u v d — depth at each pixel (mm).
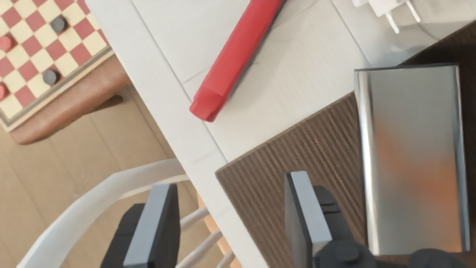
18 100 730
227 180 336
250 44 312
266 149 334
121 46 342
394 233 302
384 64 330
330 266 82
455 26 327
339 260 83
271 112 335
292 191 113
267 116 336
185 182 1104
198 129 339
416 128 301
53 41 726
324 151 331
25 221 1129
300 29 334
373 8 304
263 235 335
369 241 308
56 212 1124
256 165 335
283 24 335
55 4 725
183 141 340
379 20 330
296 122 334
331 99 333
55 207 1124
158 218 100
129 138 1112
